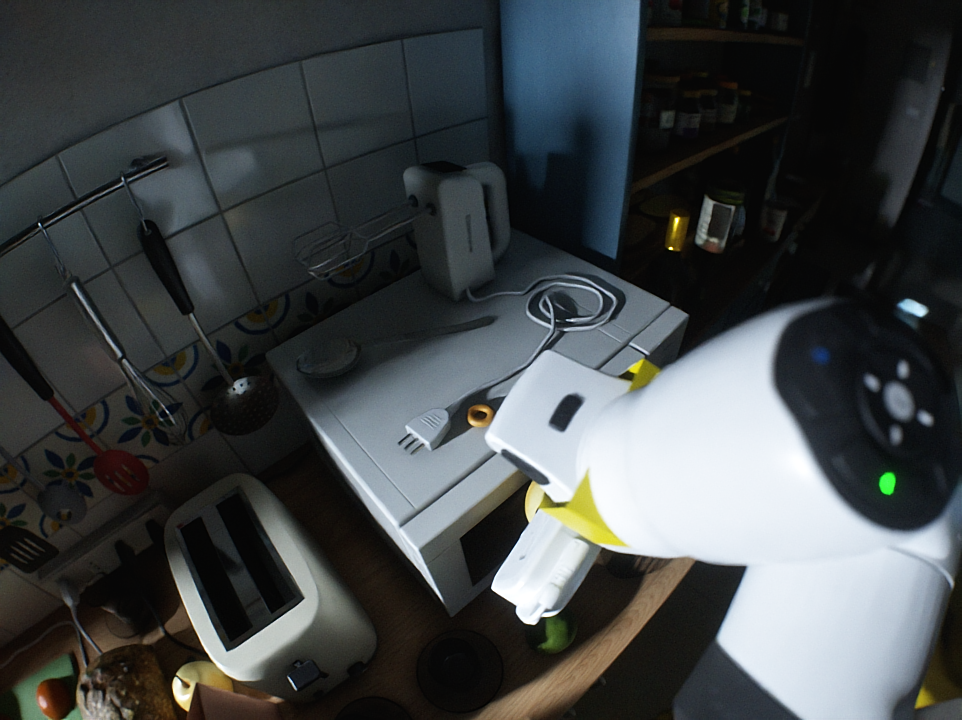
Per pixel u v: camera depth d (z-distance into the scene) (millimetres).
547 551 258
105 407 484
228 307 560
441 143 664
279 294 608
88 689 380
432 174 510
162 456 581
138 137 376
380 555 630
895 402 91
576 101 593
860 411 90
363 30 491
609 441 196
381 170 619
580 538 263
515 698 477
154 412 510
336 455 456
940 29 1638
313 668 378
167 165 388
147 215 427
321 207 585
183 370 550
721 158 1284
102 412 484
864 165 2682
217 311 551
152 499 583
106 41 302
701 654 1141
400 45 528
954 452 84
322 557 538
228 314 565
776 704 108
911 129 2235
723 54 1078
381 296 640
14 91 255
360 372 530
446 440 453
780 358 105
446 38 565
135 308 466
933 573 107
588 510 198
